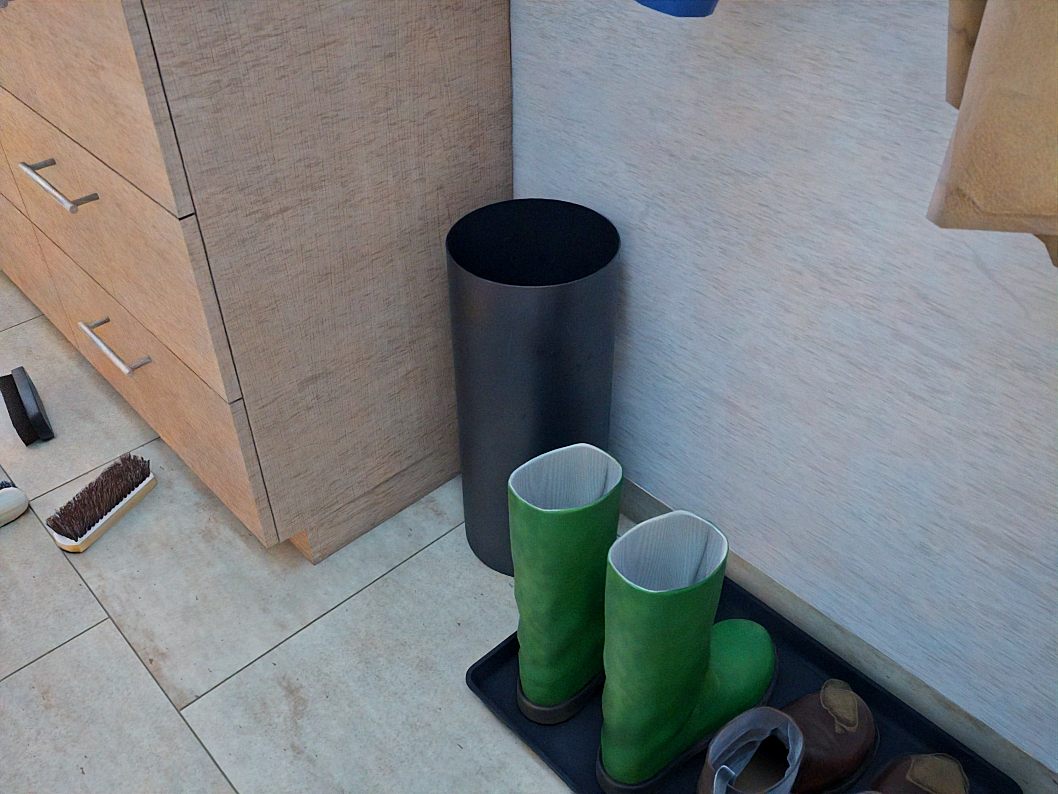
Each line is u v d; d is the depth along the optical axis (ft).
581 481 3.343
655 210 3.534
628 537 2.910
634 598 2.719
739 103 3.044
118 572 4.347
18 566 4.381
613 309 3.595
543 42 3.582
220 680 3.897
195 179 3.051
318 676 3.907
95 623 4.126
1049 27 1.610
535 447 3.763
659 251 3.614
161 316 3.726
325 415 3.953
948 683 3.487
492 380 3.601
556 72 3.601
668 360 3.854
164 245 3.310
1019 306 2.647
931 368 2.947
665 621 2.766
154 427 4.675
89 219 3.882
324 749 3.654
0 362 5.597
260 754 3.640
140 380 4.459
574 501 3.400
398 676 3.903
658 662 2.900
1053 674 3.116
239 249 3.288
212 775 3.576
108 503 4.501
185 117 2.932
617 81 3.391
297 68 3.119
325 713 3.774
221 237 3.217
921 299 2.867
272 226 3.338
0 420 5.188
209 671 3.931
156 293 3.638
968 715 3.476
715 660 3.682
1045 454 2.788
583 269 3.908
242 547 4.456
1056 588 2.962
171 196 3.038
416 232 3.828
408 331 4.063
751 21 2.880
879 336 3.039
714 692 3.460
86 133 3.407
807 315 3.219
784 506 3.724
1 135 4.366
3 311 6.013
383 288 3.845
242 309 3.414
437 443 4.564
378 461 4.324
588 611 3.361
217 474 4.164
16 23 3.449
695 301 3.589
